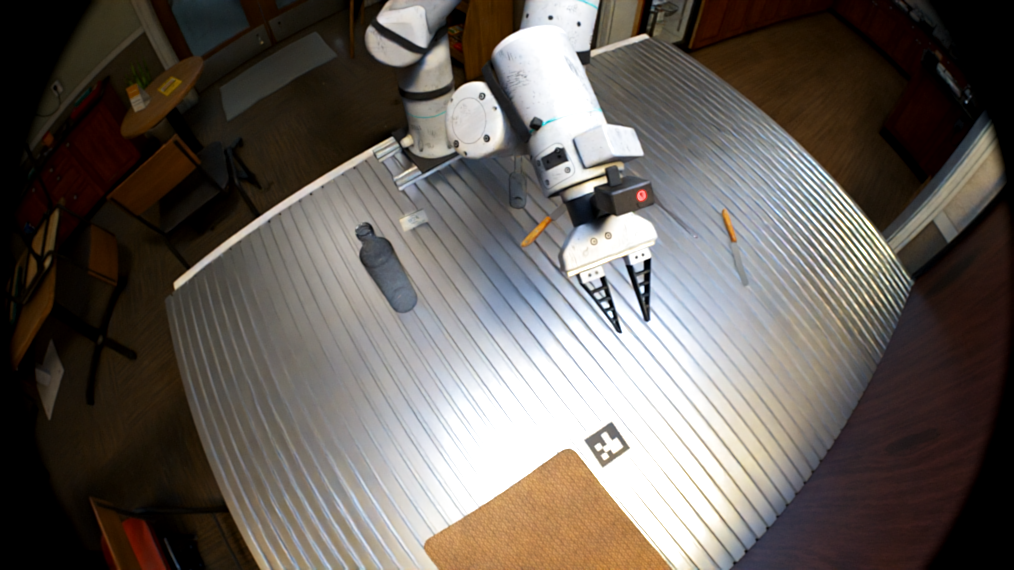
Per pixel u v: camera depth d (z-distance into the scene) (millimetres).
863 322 819
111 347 1442
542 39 404
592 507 678
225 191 1357
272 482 687
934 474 286
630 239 454
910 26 2306
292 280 902
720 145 1068
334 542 642
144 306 1627
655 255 915
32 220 1342
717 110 1140
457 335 831
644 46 1294
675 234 931
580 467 713
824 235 936
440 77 808
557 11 469
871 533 334
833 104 2326
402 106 2153
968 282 489
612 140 392
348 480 700
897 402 548
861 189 1938
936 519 216
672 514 675
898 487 356
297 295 873
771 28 2806
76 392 1367
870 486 436
